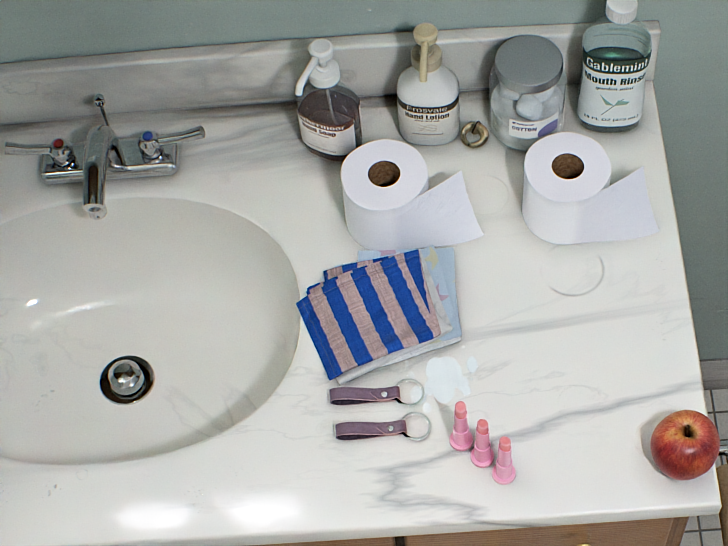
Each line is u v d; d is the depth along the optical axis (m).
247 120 1.715
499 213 1.662
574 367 1.578
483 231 1.651
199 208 1.678
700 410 1.558
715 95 1.815
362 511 1.503
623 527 1.573
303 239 1.644
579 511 1.507
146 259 1.746
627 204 1.612
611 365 1.580
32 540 1.483
